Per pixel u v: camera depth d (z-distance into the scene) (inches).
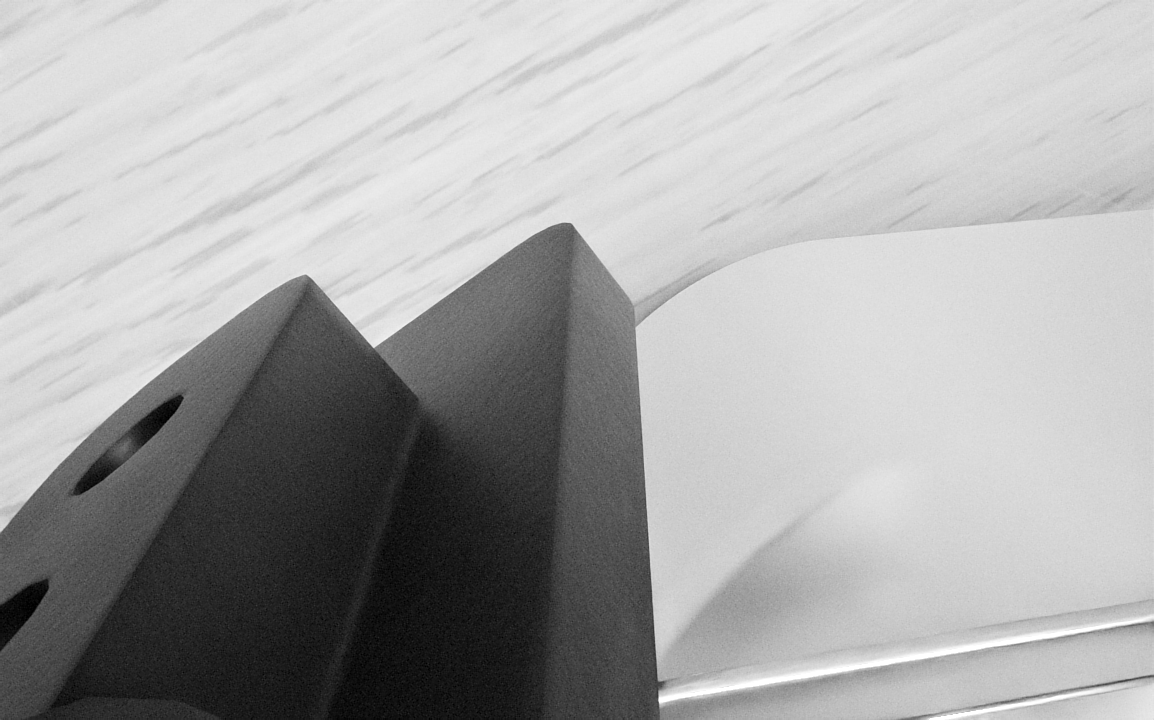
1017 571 2.97
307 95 4.75
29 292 4.86
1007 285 4.60
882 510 3.32
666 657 3.52
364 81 4.78
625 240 5.40
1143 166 5.90
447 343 2.13
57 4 4.39
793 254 5.06
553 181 5.18
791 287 4.77
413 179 5.02
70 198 4.72
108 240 4.84
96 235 4.82
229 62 4.62
